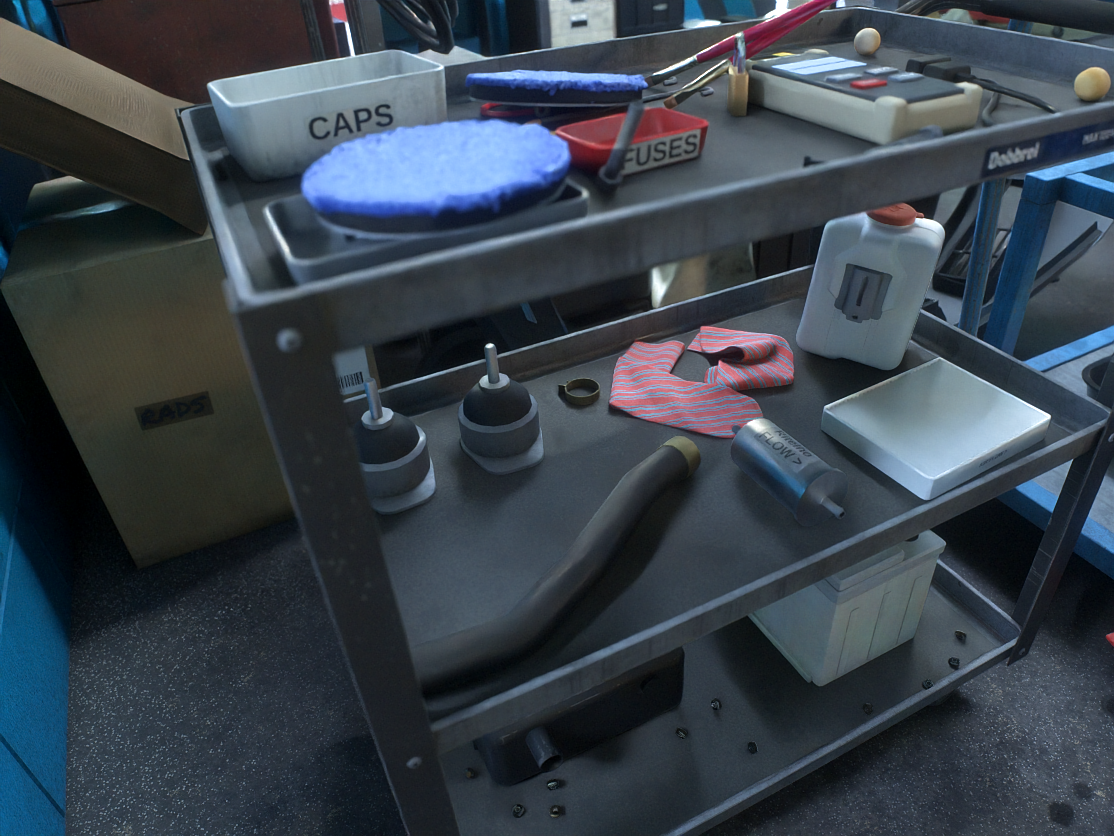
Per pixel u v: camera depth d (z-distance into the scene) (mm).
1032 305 2004
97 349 1183
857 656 967
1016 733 1036
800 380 926
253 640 1251
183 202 1150
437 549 730
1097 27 757
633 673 877
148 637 1266
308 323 349
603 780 884
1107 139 549
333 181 435
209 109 679
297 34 1725
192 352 1252
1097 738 1019
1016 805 955
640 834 830
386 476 774
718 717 941
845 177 457
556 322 1061
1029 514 1179
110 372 1209
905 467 751
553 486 795
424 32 1492
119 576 1386
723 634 1043
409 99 613
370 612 451
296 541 1438
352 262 399
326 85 684
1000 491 740
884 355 908
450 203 398
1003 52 772
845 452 811
